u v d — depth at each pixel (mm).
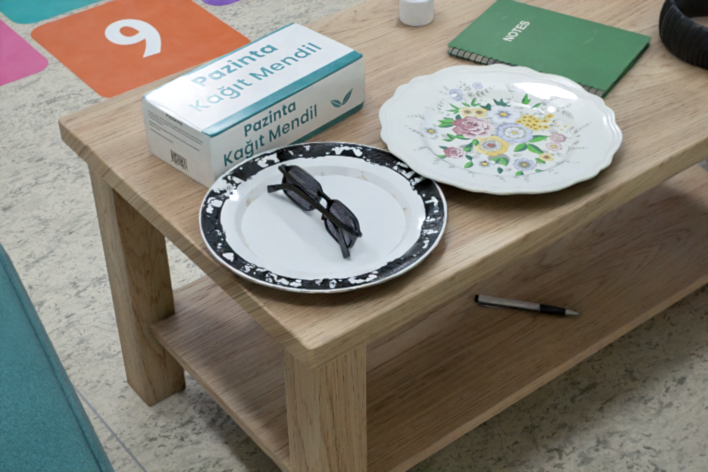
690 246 1668
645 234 1690
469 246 1212
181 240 1245
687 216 1721
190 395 1655
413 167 1267
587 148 1313
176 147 1302
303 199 1225
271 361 1504
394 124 1342
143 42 2423
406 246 1186
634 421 1605
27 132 2174
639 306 1573
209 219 1219
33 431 1131
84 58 2377
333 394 1189
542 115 1384
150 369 1602
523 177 1269
